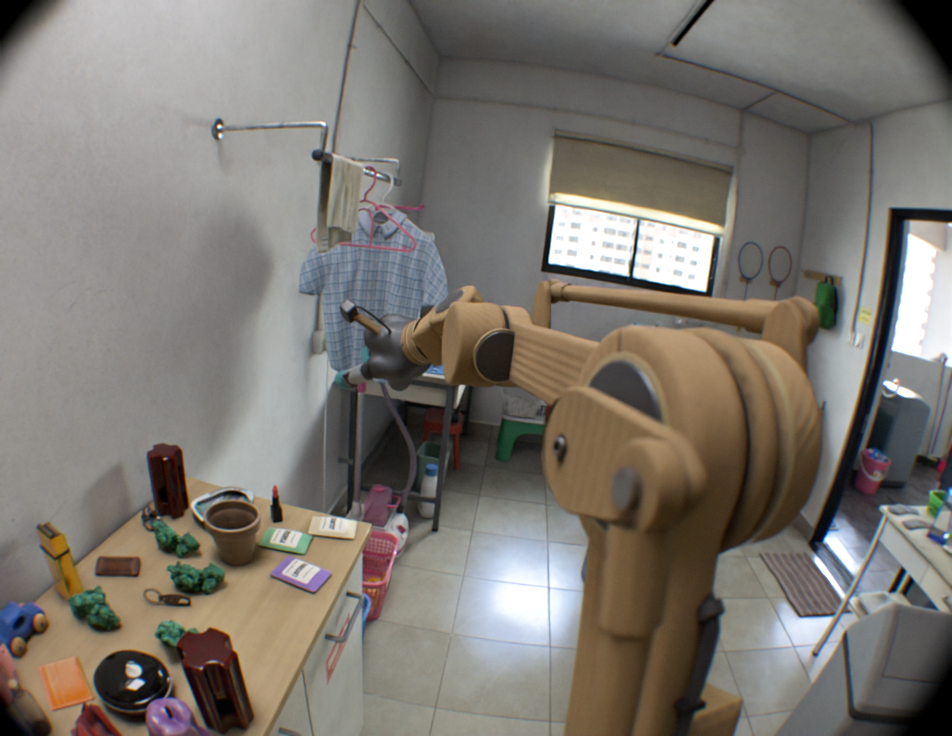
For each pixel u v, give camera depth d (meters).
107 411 0.849
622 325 3.592
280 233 1.541
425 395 2.454
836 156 2.648
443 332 0.561
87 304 0.752
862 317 2.413
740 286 3.402
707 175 3.199
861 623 0.959
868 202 2.292
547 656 1.792
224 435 1.370
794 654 1.700
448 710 1.488
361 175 1.303
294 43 1.289
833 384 2.703
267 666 0.655
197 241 1.095
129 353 0.906
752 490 0.170
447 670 1.679
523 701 1.554
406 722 1.412
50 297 0.649
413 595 2.086
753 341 0.210
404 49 2.401
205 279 1.164
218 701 0.525
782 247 3.242
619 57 2.706
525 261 3.561
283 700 0.606
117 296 0.839
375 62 2.029
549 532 2.703
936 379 3.868
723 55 2.203
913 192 1.830
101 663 0.492
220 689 0.496
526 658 1.776
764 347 0.203
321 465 2.280
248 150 1.227
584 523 0.229
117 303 0.843
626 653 0.122
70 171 0.627
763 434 0.168
